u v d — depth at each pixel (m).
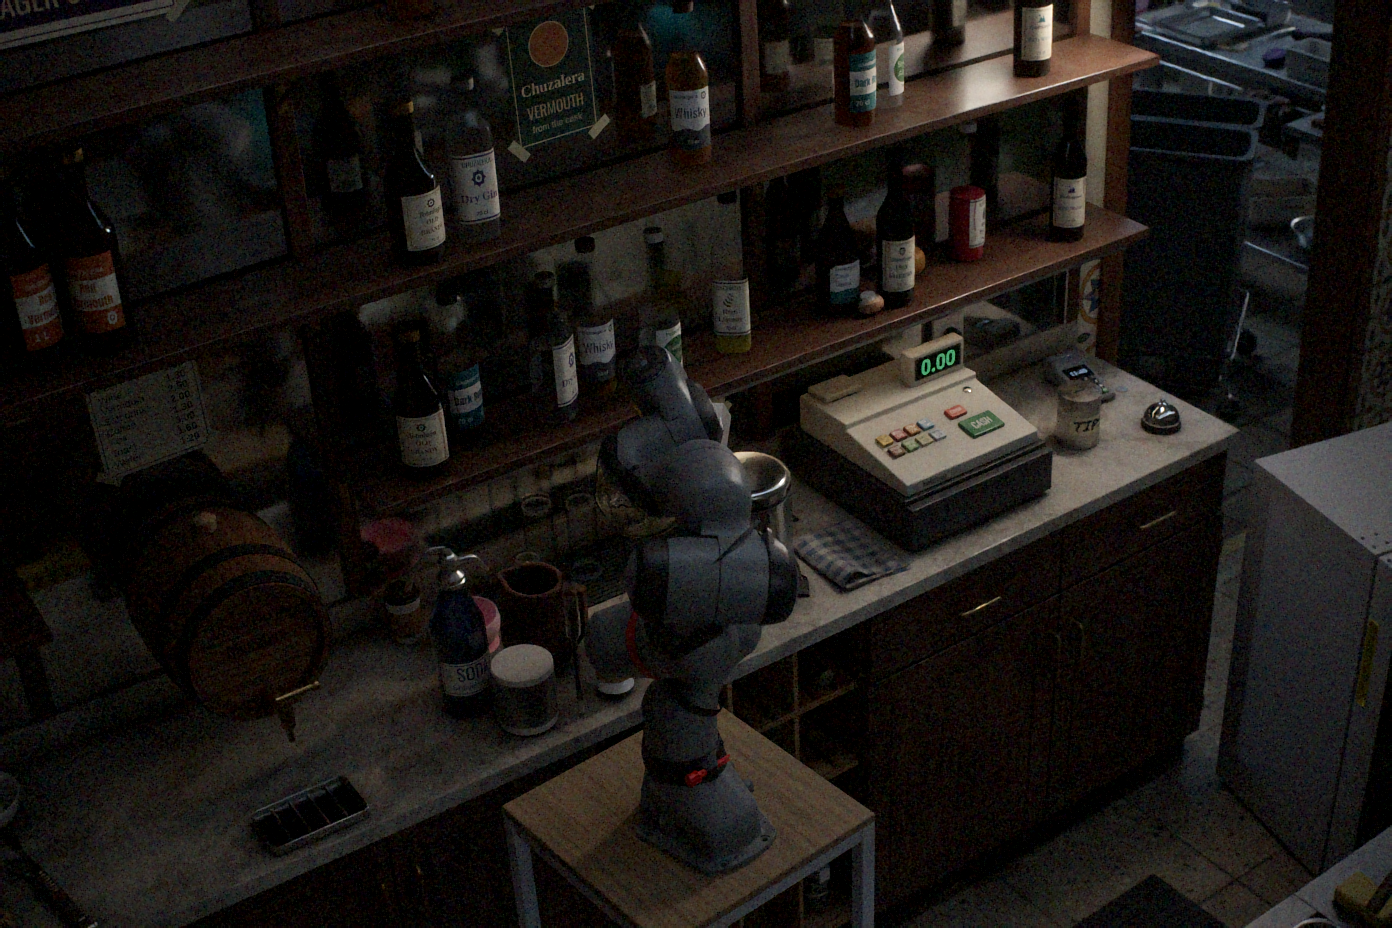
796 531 3.511
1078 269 4.024
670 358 2.608
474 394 3.099
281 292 2.813
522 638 3.087
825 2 3.356
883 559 3.396
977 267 3.662
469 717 3.058
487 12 2.753
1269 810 3.948
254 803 2.884
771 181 3.448
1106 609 3.756
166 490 2.970
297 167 2.868
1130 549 3.723
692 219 3.377
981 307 3.912
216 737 3.038
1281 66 5.794
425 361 3.165
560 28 3.057
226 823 2.843
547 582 3.149
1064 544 3.586
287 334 2.989
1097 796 4.098
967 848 3.804
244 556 2.761
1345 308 4.773
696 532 2.298
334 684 3.156
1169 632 3.929
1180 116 5.704
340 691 3.137
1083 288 4.095
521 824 2.754
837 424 3.512
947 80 3.523
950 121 3.354
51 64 2.588
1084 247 3.724
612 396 3.263
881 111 3.382
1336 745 3.652
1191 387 5.796
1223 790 4.109
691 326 3.474
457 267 2.874
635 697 3.084
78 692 3.016
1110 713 3.918
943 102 3.411
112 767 2.977
